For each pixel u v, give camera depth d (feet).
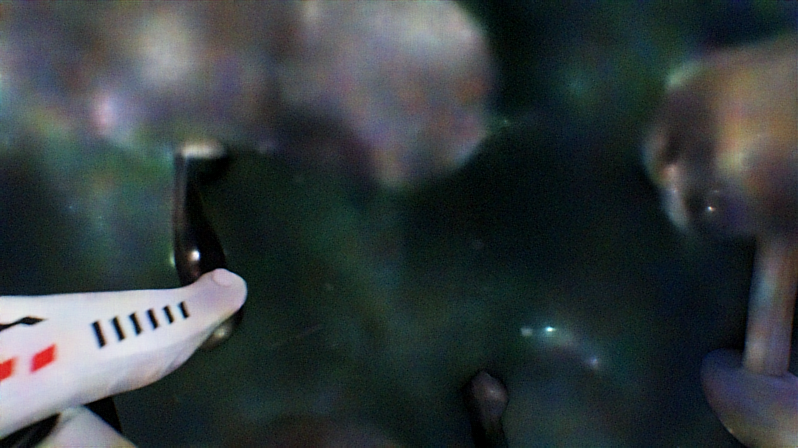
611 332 0.870
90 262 1.079
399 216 0.862
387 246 0.895
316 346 1.038
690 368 0.866
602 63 0.688
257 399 1.150
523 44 0.701
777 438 0.645
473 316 0.919
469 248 0.859
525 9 0.681
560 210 0.794
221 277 0.645
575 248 0.816
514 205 0.807
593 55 0.687
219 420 1.216
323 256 0.935
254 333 1.061
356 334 1.001
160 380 1.200
